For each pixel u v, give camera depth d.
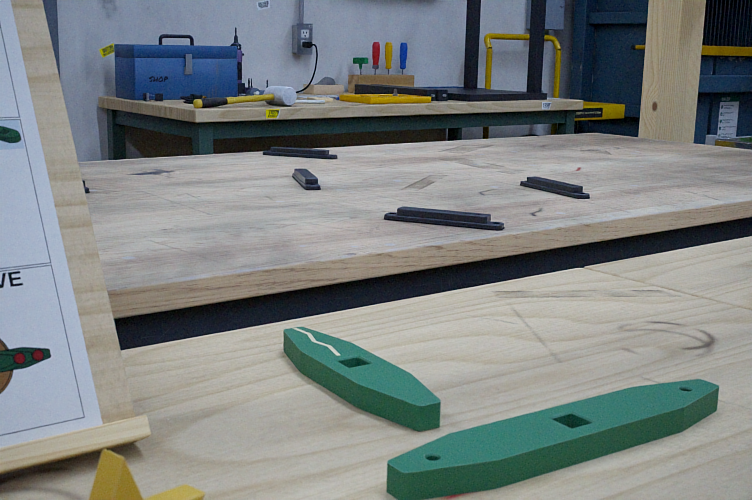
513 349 0.718
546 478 0.503
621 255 1.134
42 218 0.536
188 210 1.048
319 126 2.902
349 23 3.732
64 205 0.546
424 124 3.151
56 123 0.558
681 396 0.581
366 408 0.588
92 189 1.181
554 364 0.685
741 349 0.729
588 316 0.811
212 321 0.811
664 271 0.983
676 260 1.037
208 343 0.717
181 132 2.764
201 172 1.356
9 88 0.548
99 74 3.166
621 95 4.271
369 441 0.545
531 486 0.493
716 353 0.718
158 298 0.737
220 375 0.648
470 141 1.887
